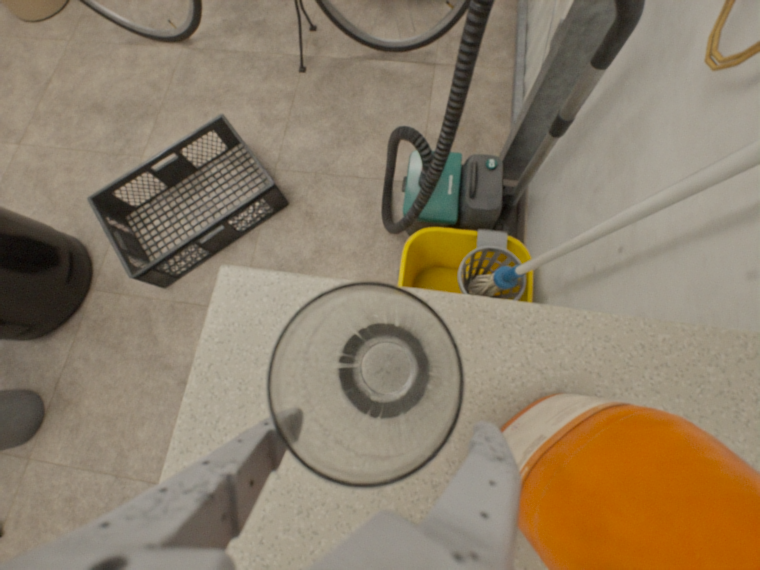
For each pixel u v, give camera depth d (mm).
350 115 1321
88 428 1067
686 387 195
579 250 712
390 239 1174
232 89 1390
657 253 483
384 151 1269
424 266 1115
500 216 1117
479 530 54
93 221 1264
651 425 112
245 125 1338
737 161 291
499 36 1380
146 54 1469
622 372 199
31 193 1313
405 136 855
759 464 183
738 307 355
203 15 1510
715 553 71
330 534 186
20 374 1126
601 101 700
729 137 391
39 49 1514
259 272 230
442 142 701
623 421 120
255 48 1441
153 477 1017
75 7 1571
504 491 64
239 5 1513
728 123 395
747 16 388
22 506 1018
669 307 448
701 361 199
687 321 416
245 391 209
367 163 1260
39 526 1001
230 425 205
